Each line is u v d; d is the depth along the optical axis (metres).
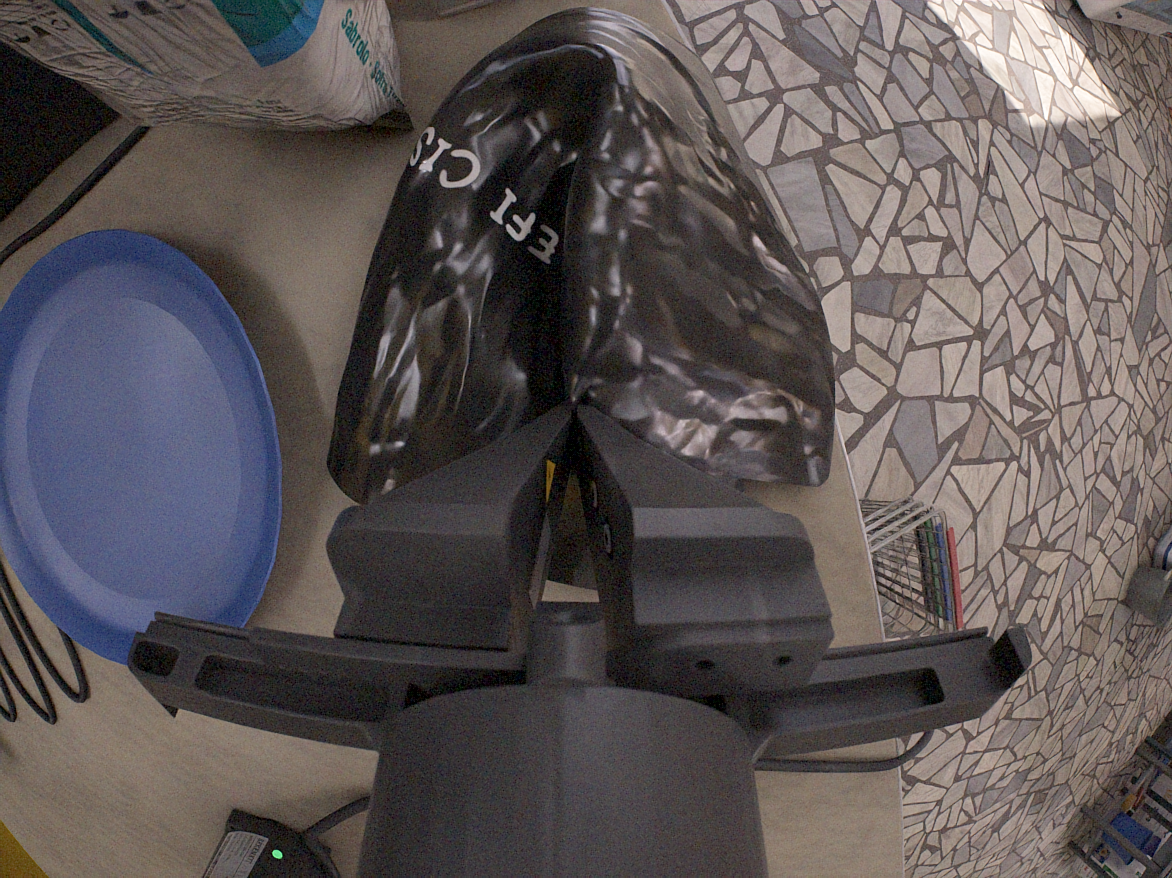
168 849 0.208
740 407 0.172
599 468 0.113
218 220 0.173
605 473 0.107
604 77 0.132
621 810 0.051
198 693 0.079
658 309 0.149
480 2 0.169
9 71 0.088
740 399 0.172
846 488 0.214
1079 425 1.277
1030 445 1.256
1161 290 1.275
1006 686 0.079
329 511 0.193
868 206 1.111
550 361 0.162
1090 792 1.687
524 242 0.160
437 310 0.151
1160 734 1.782
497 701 0.062
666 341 0.153
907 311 1.156
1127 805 1.475
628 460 0.107
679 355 0.157
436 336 0.153
